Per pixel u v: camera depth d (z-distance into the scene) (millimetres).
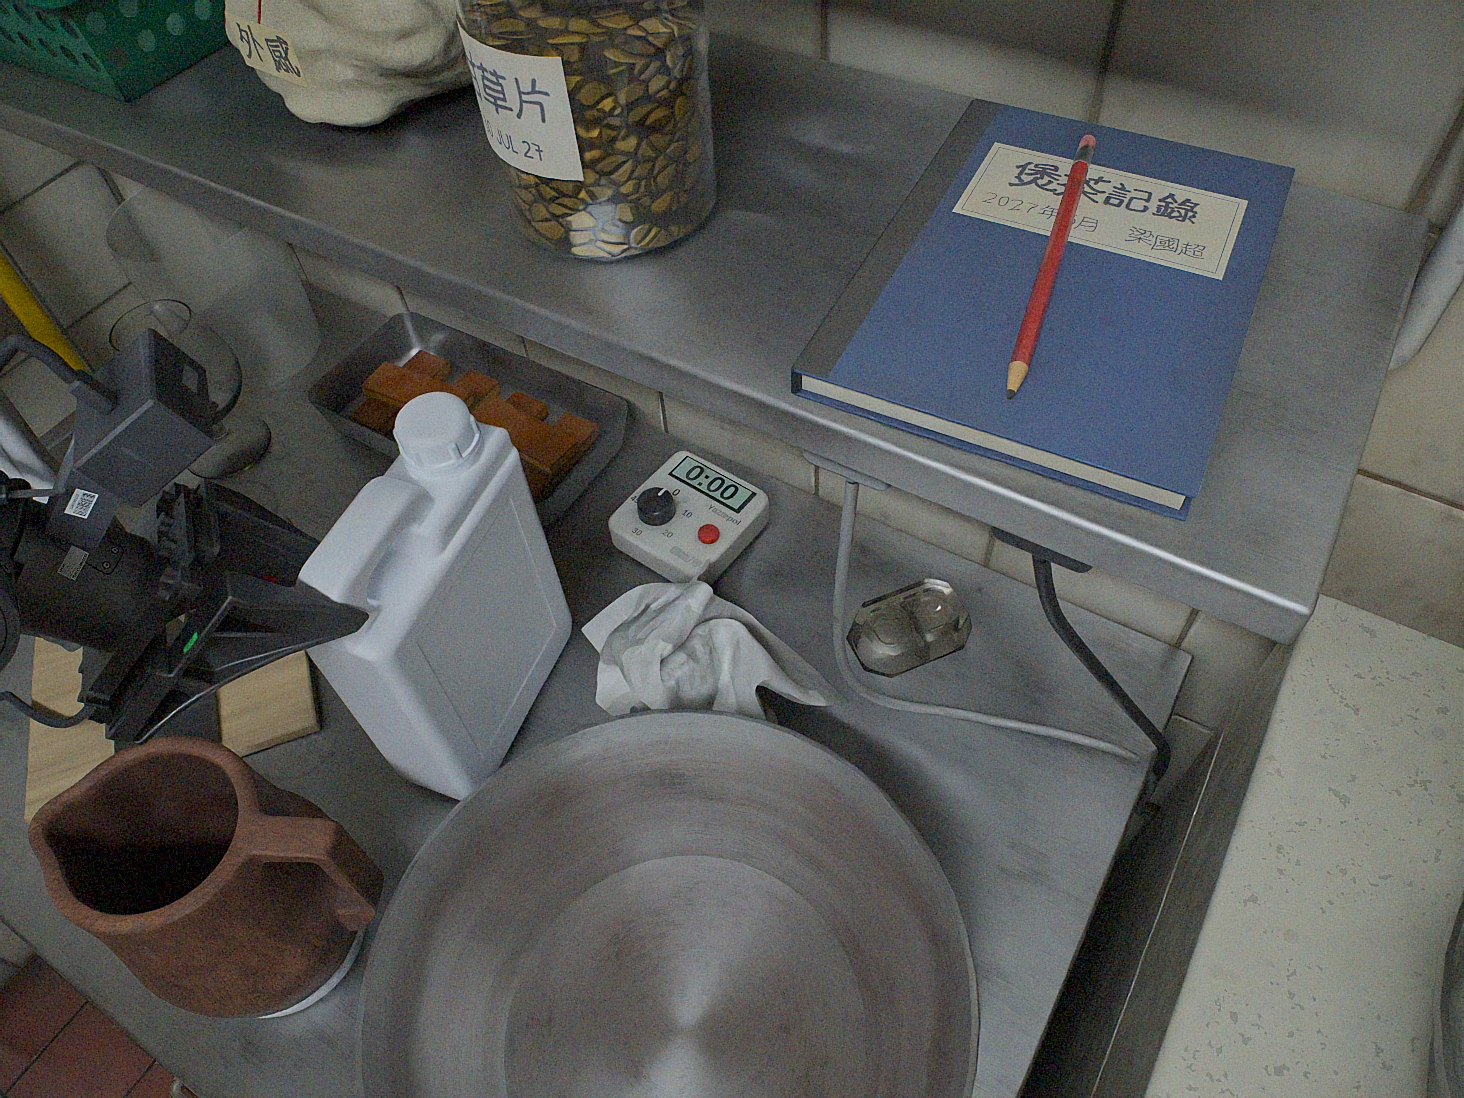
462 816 583
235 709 744
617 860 663
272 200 502
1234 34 442
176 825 601
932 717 725
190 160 530
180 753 546
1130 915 716
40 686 764
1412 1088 421
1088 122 509
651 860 670
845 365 388
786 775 623
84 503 440
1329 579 631
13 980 1472
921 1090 533
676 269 451
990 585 791
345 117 516
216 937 519
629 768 639
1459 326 479
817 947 631
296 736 737
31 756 728
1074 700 727
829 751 589
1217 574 340
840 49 551
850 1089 581
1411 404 520
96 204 1155
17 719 762
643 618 715
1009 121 485
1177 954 496
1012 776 695
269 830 518
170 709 489
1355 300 418
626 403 868
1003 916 639
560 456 851
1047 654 751
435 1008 573
